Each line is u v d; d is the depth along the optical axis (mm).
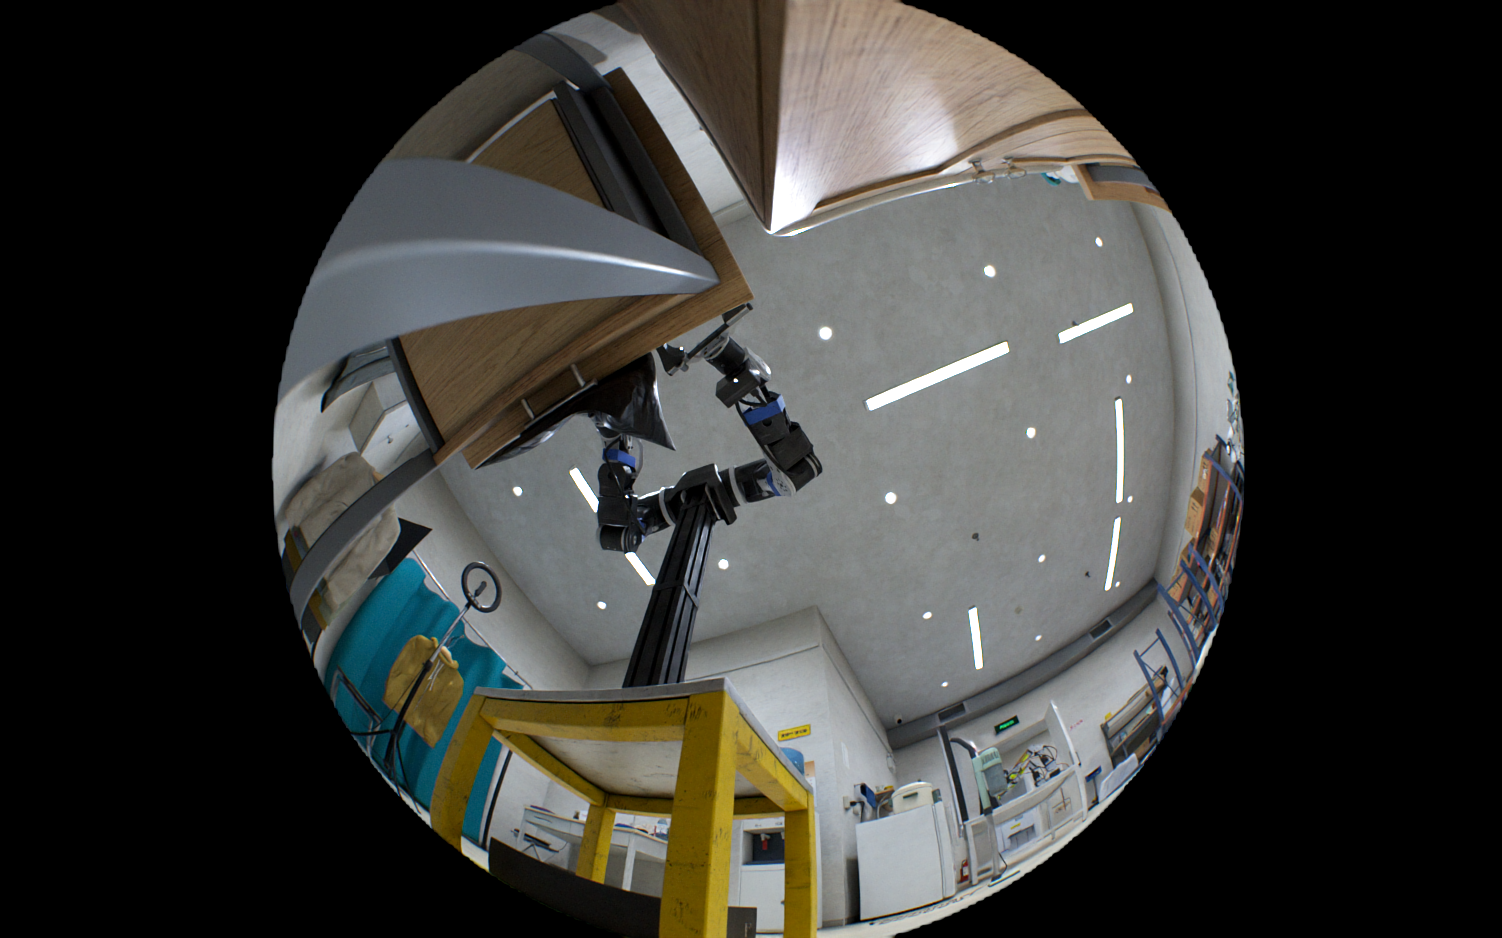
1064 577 3331
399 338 431
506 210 72
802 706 2508
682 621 618
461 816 184
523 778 2198
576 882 156
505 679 2606
